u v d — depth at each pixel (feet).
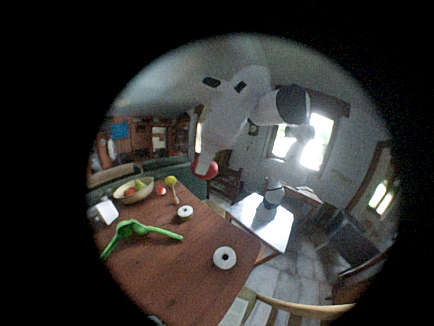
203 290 0.255
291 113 0.315
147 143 5.936
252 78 0.204
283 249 1.026
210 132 0.172
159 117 5.409
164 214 0.680
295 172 1.002
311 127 0.851
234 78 0.209
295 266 1.955
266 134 4.170
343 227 1.540
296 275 1.620
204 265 0.424
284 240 1.190
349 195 2.471
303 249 2.639
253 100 0.308
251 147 4.997
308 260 2.103
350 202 2.272
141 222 0.437
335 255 1.955
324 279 1.131
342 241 1.436
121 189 0.394
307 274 1.558
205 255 0.500
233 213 1.603
